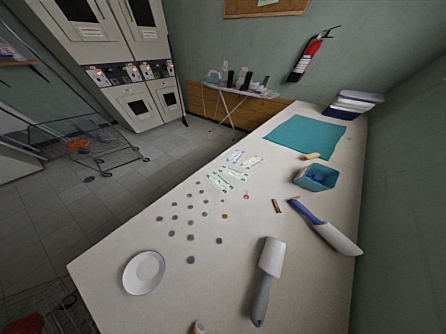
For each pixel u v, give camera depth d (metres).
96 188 1.342
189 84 2.017
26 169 1.395
